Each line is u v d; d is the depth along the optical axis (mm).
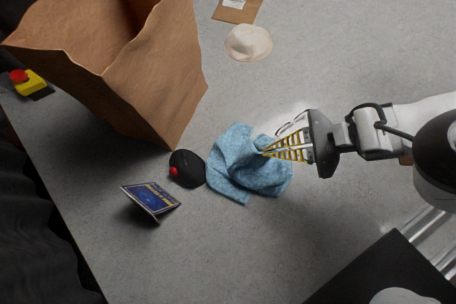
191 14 417
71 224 547
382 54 722
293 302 495
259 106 658
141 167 596
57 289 444
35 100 657
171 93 460
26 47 316
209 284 506
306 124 639
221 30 754
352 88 679
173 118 537
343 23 765
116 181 583
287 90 676
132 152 609
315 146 383
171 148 590
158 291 501
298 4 794
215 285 505
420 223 513
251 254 527
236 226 547
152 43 340
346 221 552
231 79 688
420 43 737
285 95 670
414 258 483
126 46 284
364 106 302
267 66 705
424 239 502
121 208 560
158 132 479
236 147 601
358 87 681
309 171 593
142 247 531
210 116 646
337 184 582
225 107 656
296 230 545
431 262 516
